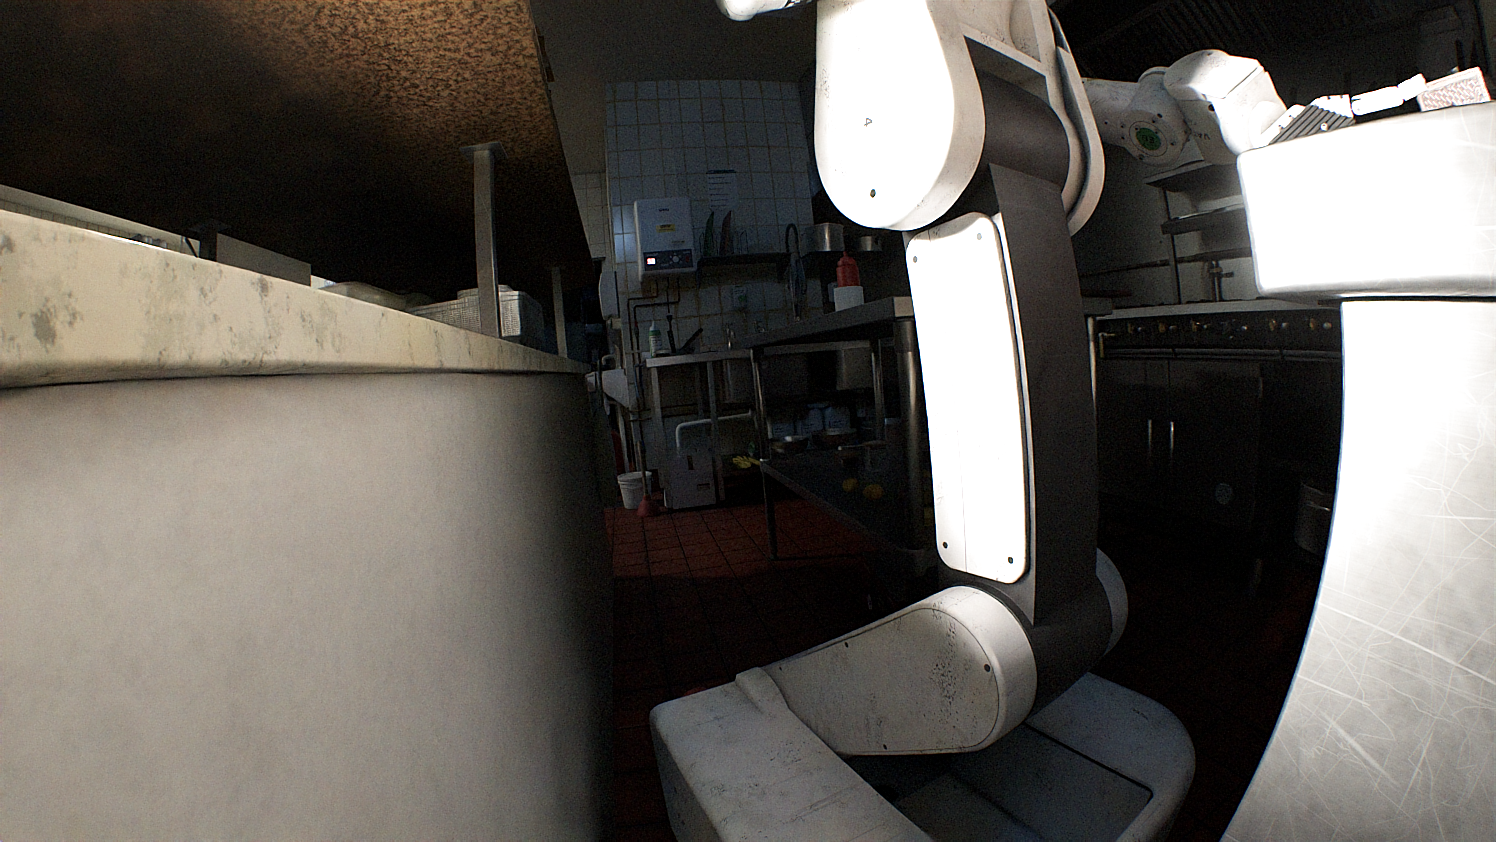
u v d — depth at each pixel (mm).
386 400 280
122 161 282
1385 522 52
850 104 346
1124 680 972
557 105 3410
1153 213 2016
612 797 867
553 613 720
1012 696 310
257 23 235
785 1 321
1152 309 1386
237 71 278
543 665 591
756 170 3500
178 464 106
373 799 171
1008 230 320
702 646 1503
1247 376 1058
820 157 393
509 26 379
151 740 67
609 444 1834
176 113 277
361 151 536
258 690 123
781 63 3175
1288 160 61
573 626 876
